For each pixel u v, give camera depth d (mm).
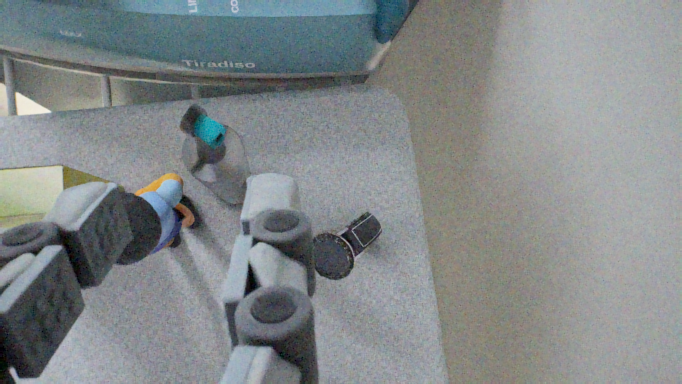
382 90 342
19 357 85
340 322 318
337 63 320
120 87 775
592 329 361
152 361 297
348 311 320
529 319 450
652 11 273
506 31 426
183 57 297
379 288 325
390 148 336
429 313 329
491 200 494
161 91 824
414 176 339
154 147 311
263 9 275
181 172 312
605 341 349
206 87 837
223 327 306
